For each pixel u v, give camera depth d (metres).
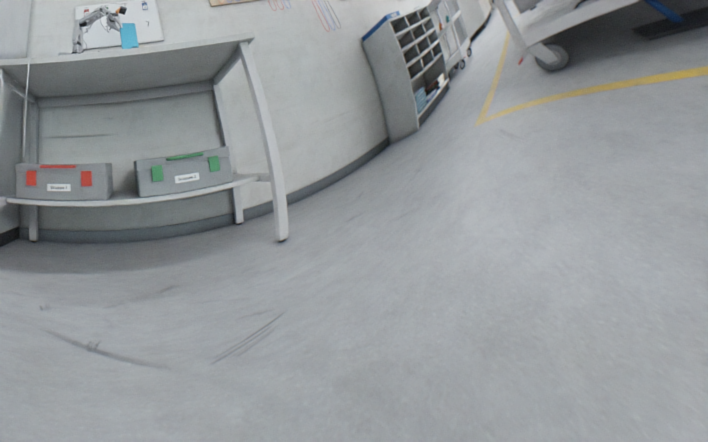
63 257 0.808
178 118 1.394
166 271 0.584
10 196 0.942
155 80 1.350
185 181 0.866
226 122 1.269
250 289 0.296
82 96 1.500
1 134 1.209
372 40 1.250
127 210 1.130
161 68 1.202
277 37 1.572
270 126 0.804
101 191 0.889
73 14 1.929
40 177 0.950
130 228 1.066
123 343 0.183
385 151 0.791
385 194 0.321
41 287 0.496
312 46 1.476
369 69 1.249
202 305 0.299
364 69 1.264
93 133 1.415
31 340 0.183
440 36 0.942
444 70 0.645
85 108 1.511
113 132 1.403
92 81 1.299
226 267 0.495
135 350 0.148
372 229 0.193
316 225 0.506
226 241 0.746
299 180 1.012
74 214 1.146
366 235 0.192
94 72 1.191
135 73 1.234
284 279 0.264
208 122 1.348
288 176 1.049
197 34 1.692
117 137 1.383
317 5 1.595
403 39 1.058
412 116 0.687
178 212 1.081
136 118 1.434
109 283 0.537
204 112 1.387
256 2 1.761
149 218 1.086
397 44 0.977
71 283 0.542
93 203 0.850
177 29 1.738
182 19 1.777
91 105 1.517
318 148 1.086
